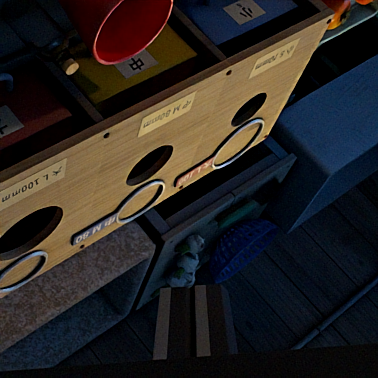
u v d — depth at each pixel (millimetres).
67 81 775
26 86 772
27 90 769
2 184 690
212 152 1054
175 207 2697
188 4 904
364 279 2712
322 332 2544
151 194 1016
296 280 2639
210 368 121
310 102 2479
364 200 2925
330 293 2640
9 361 2179
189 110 864
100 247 1914
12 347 2205
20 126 741
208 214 2054
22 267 898
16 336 1736
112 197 920
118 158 833
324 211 2849
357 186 2957
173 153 945
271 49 890
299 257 2698
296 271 2660
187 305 175
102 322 2316
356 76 2607
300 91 3193
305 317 2563
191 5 904
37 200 773
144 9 760
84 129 783
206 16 899
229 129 1024
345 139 2420
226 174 2838
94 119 755
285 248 2706
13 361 2182
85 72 802
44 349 2224
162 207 2685
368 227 2854
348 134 2436
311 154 2351
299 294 2610
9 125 738
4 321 1742
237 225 2360
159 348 151
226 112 959
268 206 2672
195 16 894
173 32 870
